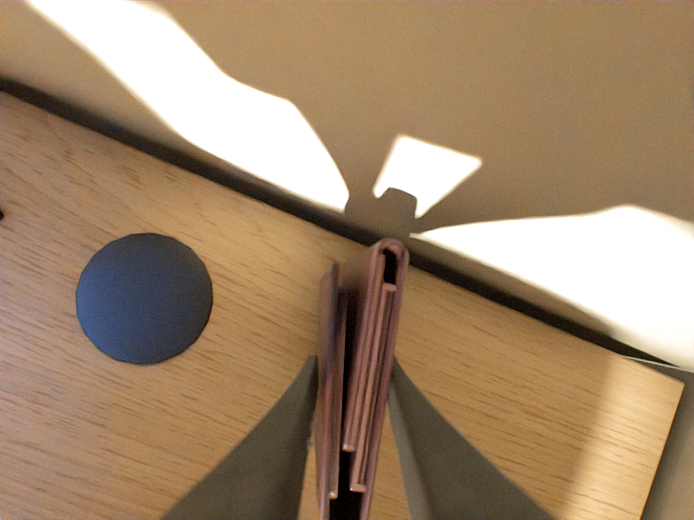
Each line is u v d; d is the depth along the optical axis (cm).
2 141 22.1
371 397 13.0
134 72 13.3
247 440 8.6
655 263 11.2
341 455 17.6
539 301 23.6
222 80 11.0
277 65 9.0
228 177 25.2
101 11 9.9
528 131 7.6
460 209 13.5
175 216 22.8
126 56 12.2
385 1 5.9
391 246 12.9
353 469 12.5
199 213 22.9
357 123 10.2
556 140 7.5
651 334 20.1
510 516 6.1
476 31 5.7
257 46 8.6
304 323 23.2
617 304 17.2
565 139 7.4
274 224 23.3
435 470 7.4
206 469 22.2
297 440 9.2
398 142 10.4
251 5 7.3
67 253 22.1
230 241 23.0
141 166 22.7
